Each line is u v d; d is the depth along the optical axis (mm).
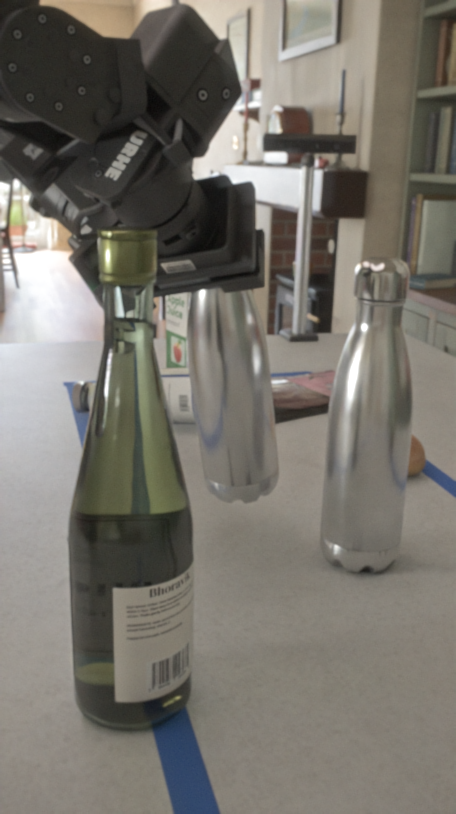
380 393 617
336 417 640
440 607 624
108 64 441
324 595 637
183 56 471
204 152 510
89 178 479
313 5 3197
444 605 627
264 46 3828
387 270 600
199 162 6881
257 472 689
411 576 669
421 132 2823
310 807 428
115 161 476
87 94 439
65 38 424
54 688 518
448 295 2482
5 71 410
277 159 3359
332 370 1235
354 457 634
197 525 752
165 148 469
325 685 528
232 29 5688
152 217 502
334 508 658
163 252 542
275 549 709
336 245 3560
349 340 632
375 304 609
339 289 3137
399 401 623
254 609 614
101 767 452
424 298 2480
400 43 2733
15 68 412
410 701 514
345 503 649
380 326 614
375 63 2735
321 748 471
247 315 631
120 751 465
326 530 672
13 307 6334
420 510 797
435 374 1310
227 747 470
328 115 3142
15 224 10487
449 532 751
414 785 445
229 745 472
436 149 2822
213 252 535
